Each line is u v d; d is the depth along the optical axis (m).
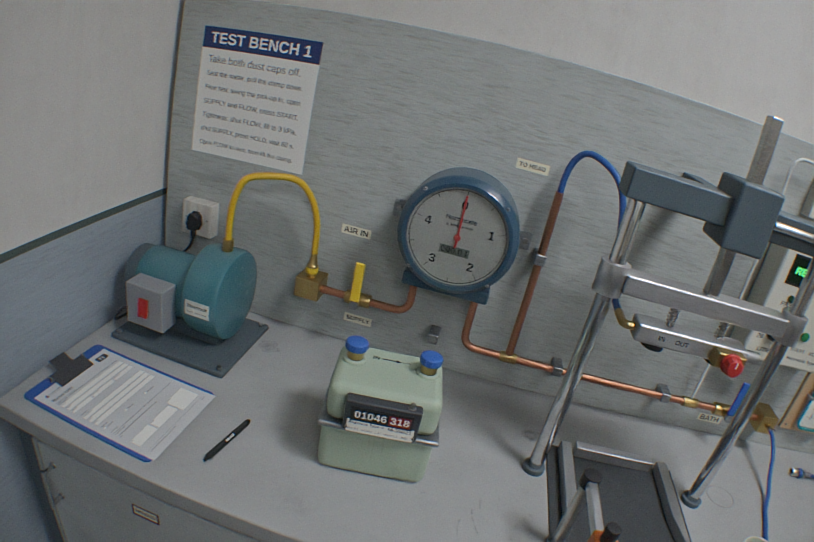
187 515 0.807
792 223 0.708
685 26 0.960
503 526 0.834
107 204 1.040
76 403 0.843
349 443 0.853
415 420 0.804
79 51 0.821
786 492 1.015
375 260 1.198
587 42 1.013
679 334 0.814
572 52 1.026
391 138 1.094
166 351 1.053
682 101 0.959
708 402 1.178
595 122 1.008
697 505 0.934
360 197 1.152
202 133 1.162
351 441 0.851
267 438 0.914
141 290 1.015
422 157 1.097
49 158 0.830
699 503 0.938
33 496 0.936
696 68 0.986
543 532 0.834
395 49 1.026
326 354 1.215
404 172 1.115
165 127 1.180
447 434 1.039
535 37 1.029
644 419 1.220
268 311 1.299
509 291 1.168
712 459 0.906
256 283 1.277
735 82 0.978
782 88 0.959
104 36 0.872
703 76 0.989
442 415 1.095
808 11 0.888
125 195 1.097
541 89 1.005
